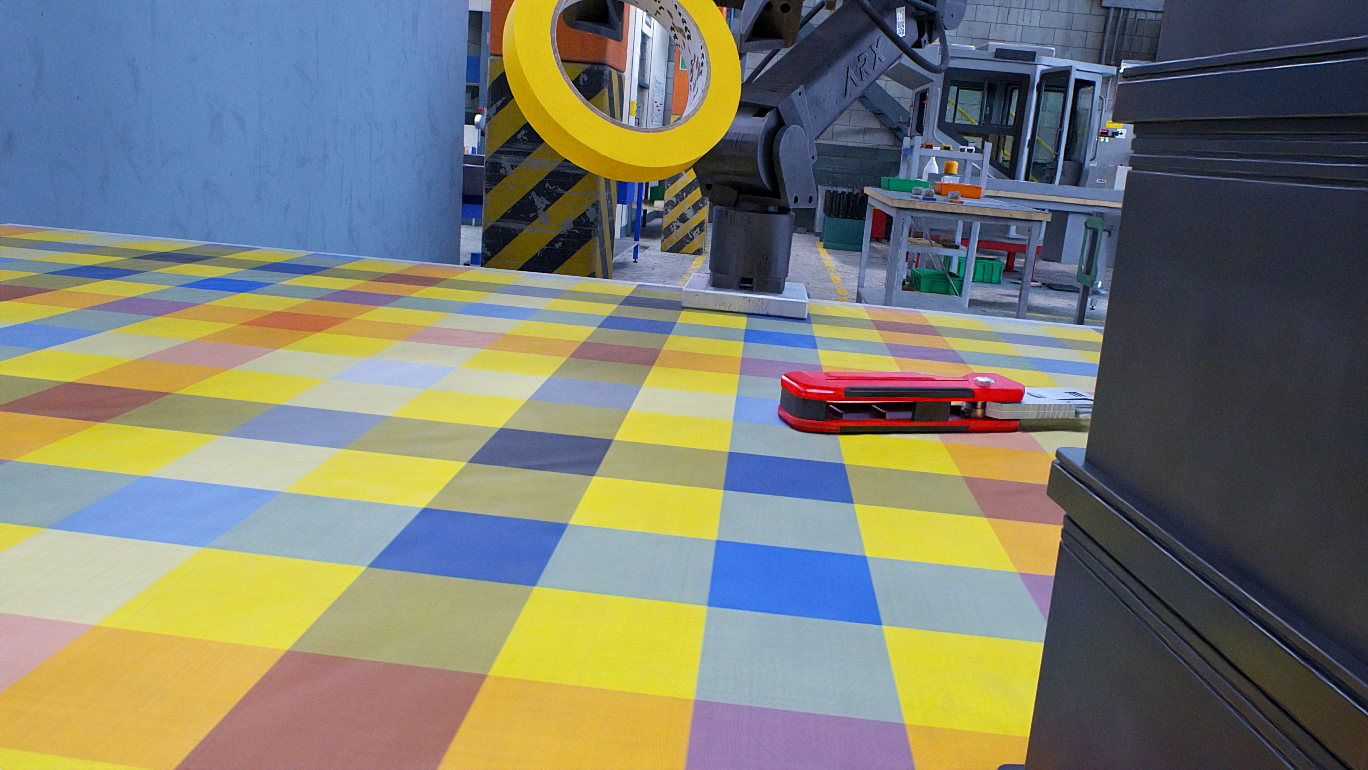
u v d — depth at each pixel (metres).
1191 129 0.141
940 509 0.354
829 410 0.462
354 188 2.434
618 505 0.331
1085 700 0.161
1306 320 0.114
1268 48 0.121
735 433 0.425
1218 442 0.130
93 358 0.453
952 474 0.395
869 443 0.428
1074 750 0.164
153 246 0.805
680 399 0.473
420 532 0.295
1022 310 5.156
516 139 3.298
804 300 0.720
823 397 0.430
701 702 0.219
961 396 0.450
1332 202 0.111
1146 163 0.153
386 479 0.335
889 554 0.310
